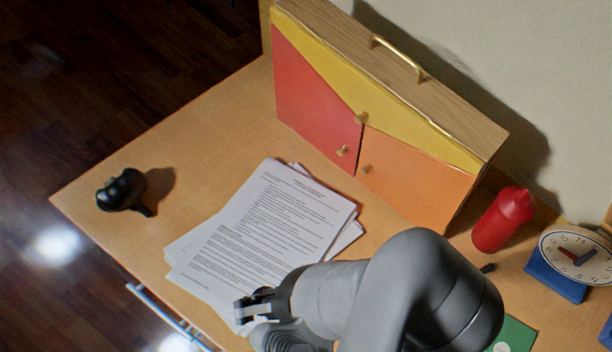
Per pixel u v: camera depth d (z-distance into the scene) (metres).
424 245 0.299
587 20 0.685
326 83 0.778
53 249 1.296
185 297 0.760
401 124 0.745
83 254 1.323
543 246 0.989
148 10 1.817
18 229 1.281
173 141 0.881
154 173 0.837
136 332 1.284
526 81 0.825
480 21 0.785
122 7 1.777
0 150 1.360
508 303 0.983
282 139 0.973
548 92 0.817
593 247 0.910
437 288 0.290
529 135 0.915
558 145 0.893
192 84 1.737
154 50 1.742
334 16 0.749
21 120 1.428
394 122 0.751
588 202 0.960
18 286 1.215
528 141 0.928
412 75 0.748
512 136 0.941
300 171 0.944
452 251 0.312
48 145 1.427
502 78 0.849
